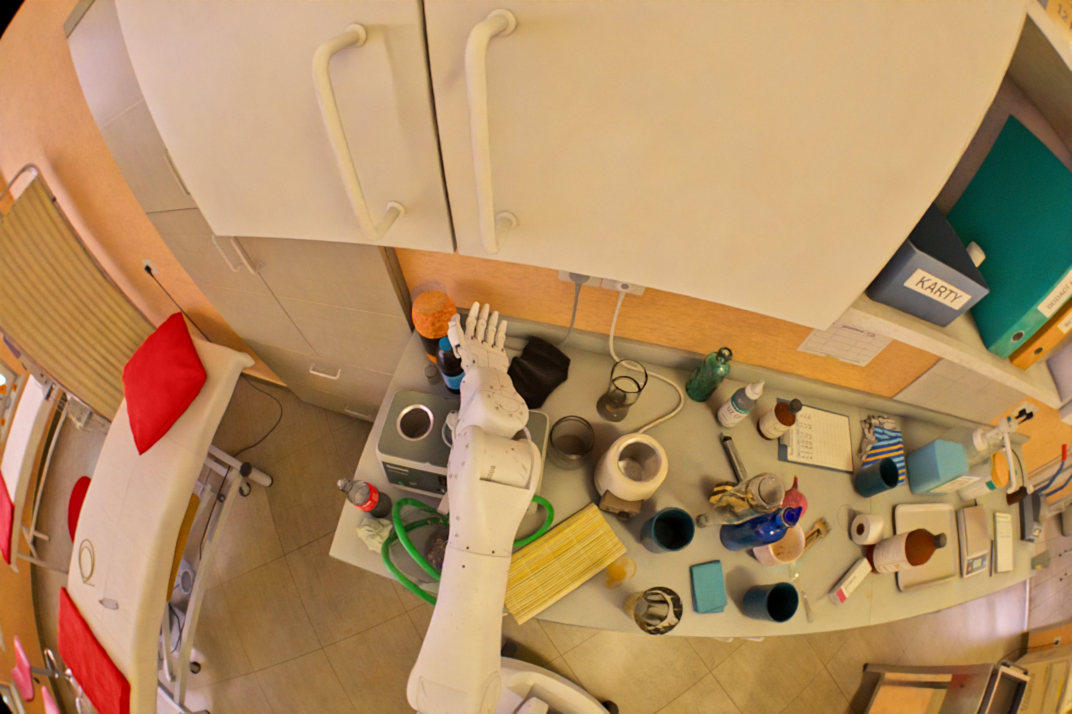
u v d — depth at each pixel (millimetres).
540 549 665
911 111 111
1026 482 715
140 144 434
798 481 757
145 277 1046
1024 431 752
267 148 205
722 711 1106
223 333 1332
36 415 779
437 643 354
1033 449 830
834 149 149
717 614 613
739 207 199
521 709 852
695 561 669
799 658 1206
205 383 1108
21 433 678
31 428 727
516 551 669
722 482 755
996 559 582
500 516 426
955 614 1166
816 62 115
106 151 462
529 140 191
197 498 1035
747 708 1102
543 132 186
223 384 1121
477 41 117
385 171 221
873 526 629
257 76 153
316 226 272
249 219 271
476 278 783
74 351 805
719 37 122
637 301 751
